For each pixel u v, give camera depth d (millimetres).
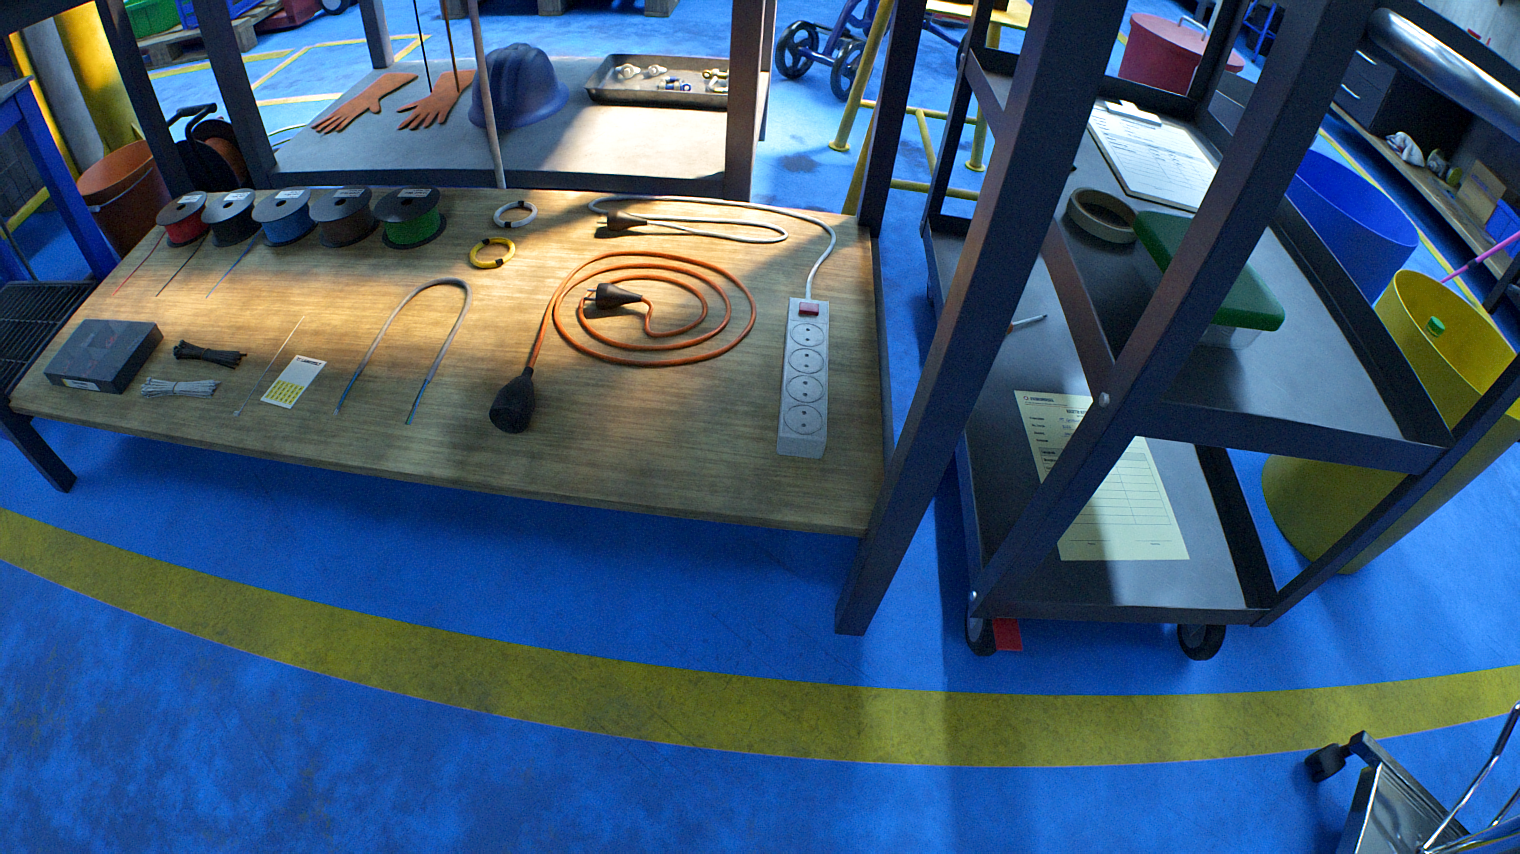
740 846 707
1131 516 867
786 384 818
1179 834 702
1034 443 943
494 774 739
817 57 1943
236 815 653
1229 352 588
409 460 759
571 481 755
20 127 874
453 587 894
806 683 841
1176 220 630
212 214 1007
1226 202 348
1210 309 402
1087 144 863
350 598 868
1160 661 864
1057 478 581
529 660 837
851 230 1102
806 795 749
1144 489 899
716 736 791
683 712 808
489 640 850
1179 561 822
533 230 1062
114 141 1406
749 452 795
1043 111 344
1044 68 324
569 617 881
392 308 930
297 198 1031
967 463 866
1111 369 497
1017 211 396
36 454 839
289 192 1045
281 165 1262
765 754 779
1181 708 816
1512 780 661
